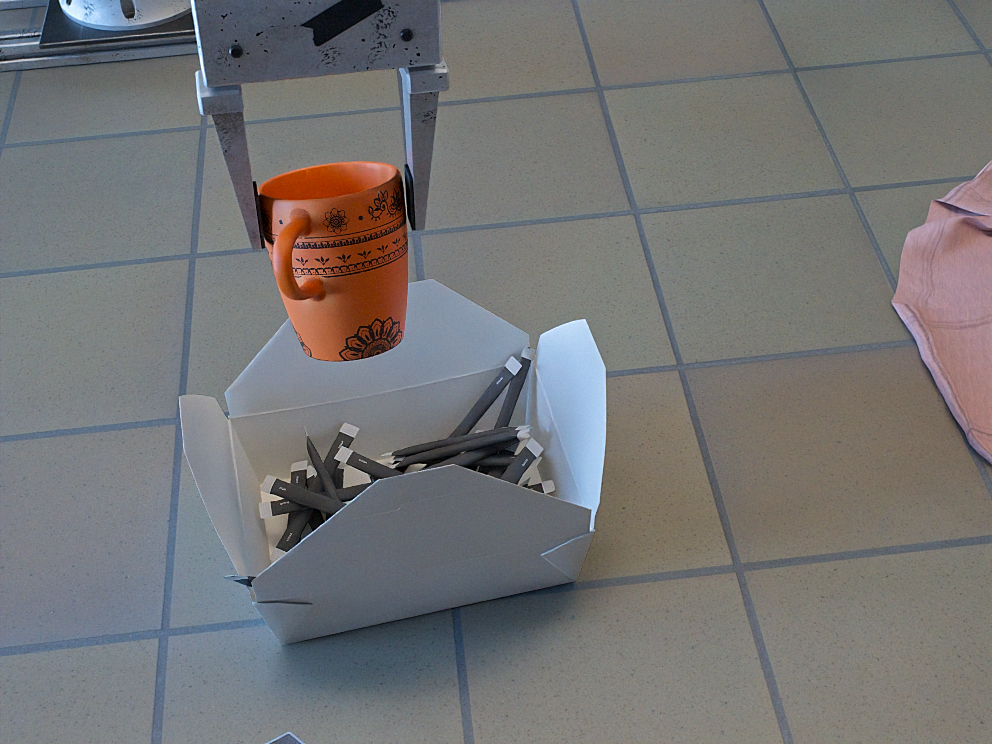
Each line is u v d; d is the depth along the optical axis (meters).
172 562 0.923
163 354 1.067
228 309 1.101
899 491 0.940
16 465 0.991
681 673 0.846
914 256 1.105
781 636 0.862
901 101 1.266
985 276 1.090
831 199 1.168
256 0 0.627
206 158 1.248
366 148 1.248
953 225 1.109
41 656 0.874
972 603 0.873
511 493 0.787
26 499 0.968
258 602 0.818
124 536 0.940
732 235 1.140
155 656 0.871
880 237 1.130
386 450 0.973
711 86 1.296
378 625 0.880
